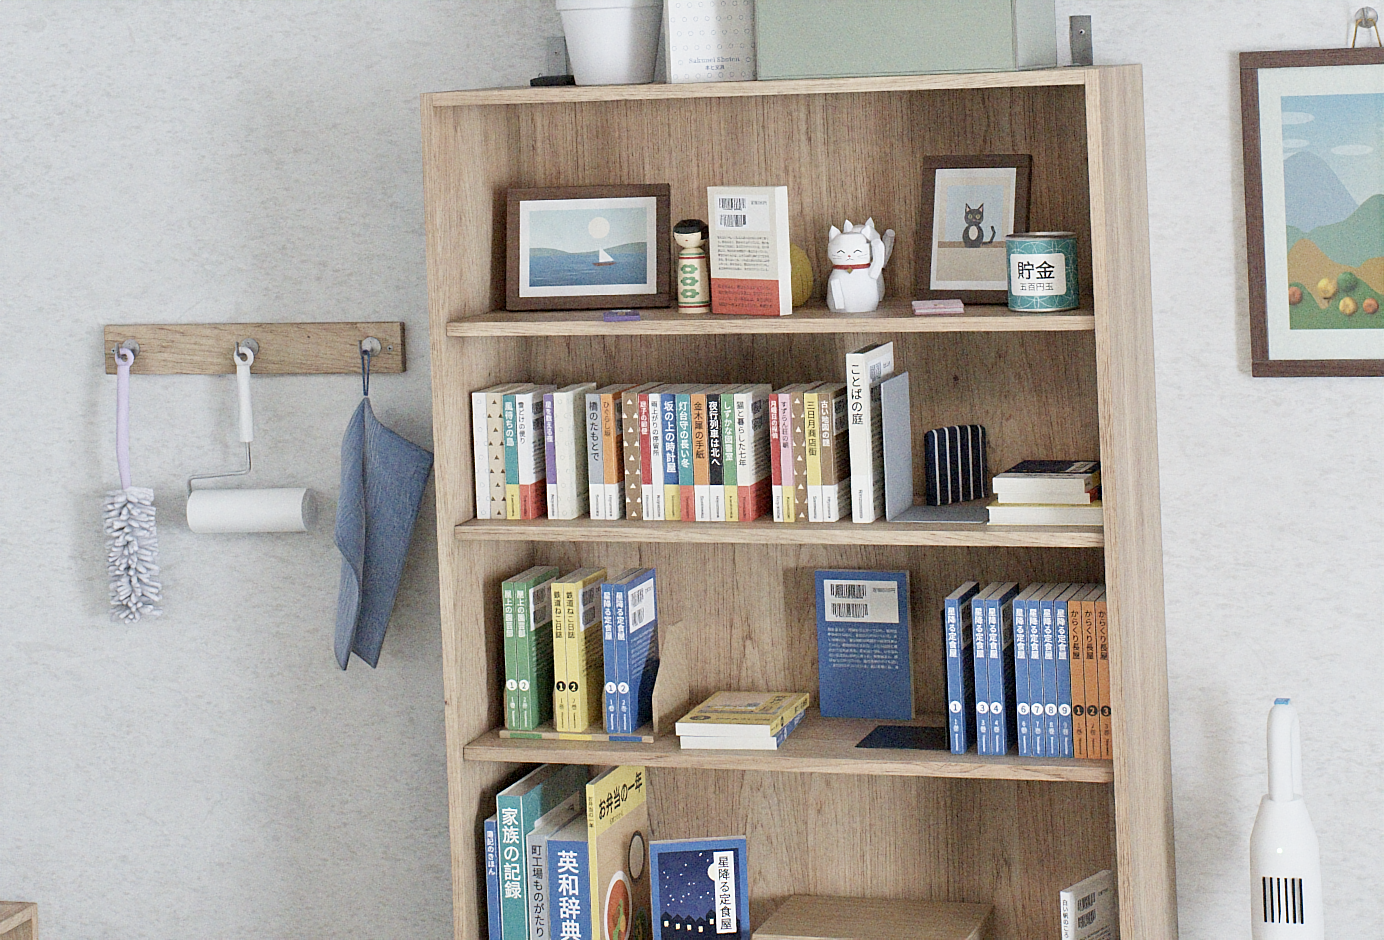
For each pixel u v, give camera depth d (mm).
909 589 3750
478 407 3745
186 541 4102
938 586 3782
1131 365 3560
